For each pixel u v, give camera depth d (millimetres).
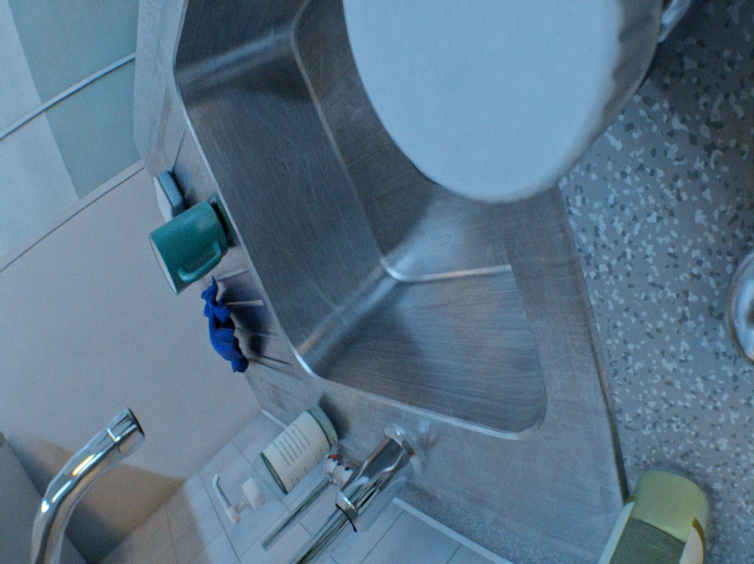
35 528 214
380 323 527
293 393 653
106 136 1302
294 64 535
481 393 308
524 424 254
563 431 215
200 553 609
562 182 156
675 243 128
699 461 153
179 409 888
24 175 1135
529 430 242
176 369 888
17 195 1122
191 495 798
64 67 1205
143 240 855
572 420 206
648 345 154
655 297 143
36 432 705
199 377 918
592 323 172
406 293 552
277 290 527
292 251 537
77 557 692
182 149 558
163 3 368
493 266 443
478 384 319
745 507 139
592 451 203
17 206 1123
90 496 761
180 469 880
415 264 550
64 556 638
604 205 146
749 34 82
